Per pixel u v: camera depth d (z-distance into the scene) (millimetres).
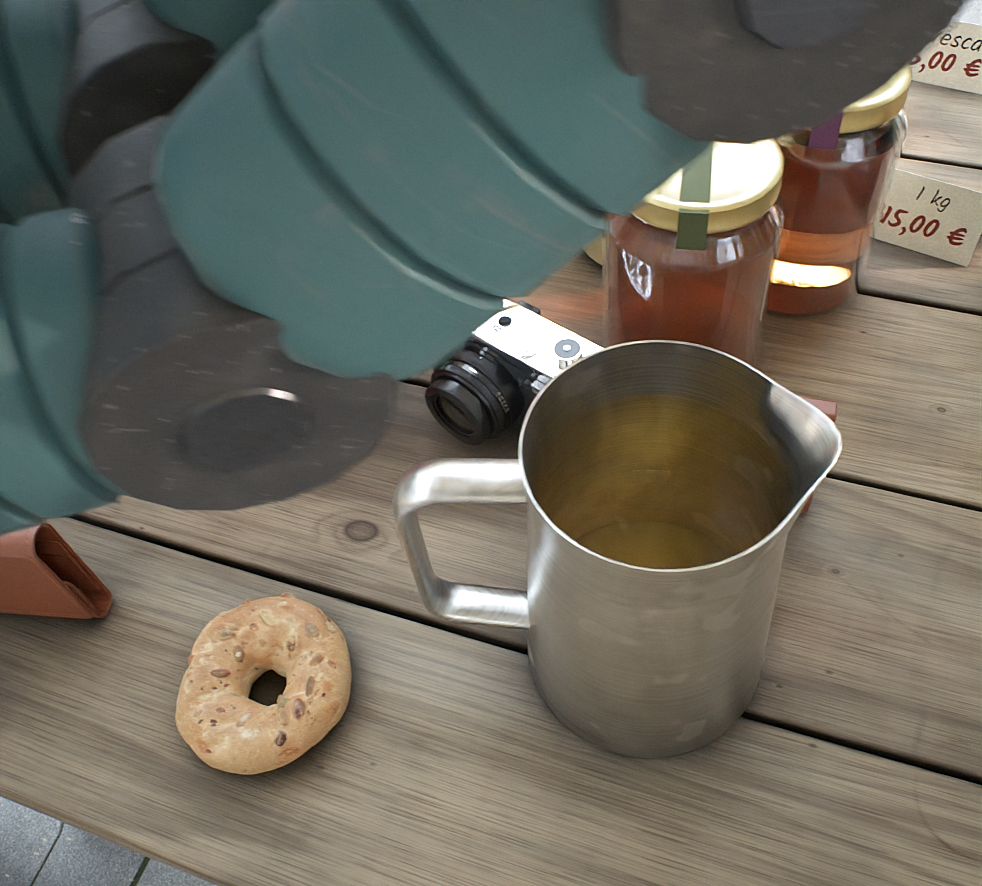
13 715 471
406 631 484
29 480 75
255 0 86
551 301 619
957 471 516
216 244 67
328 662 450
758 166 452
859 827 409
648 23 56
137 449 76
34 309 71
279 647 460
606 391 381
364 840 422
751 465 389
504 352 502
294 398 76
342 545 518
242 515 535
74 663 486
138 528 535
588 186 66
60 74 91
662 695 381
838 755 428
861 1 59
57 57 91
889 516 502
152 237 73
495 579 498
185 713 439
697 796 423
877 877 396
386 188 63
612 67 59
